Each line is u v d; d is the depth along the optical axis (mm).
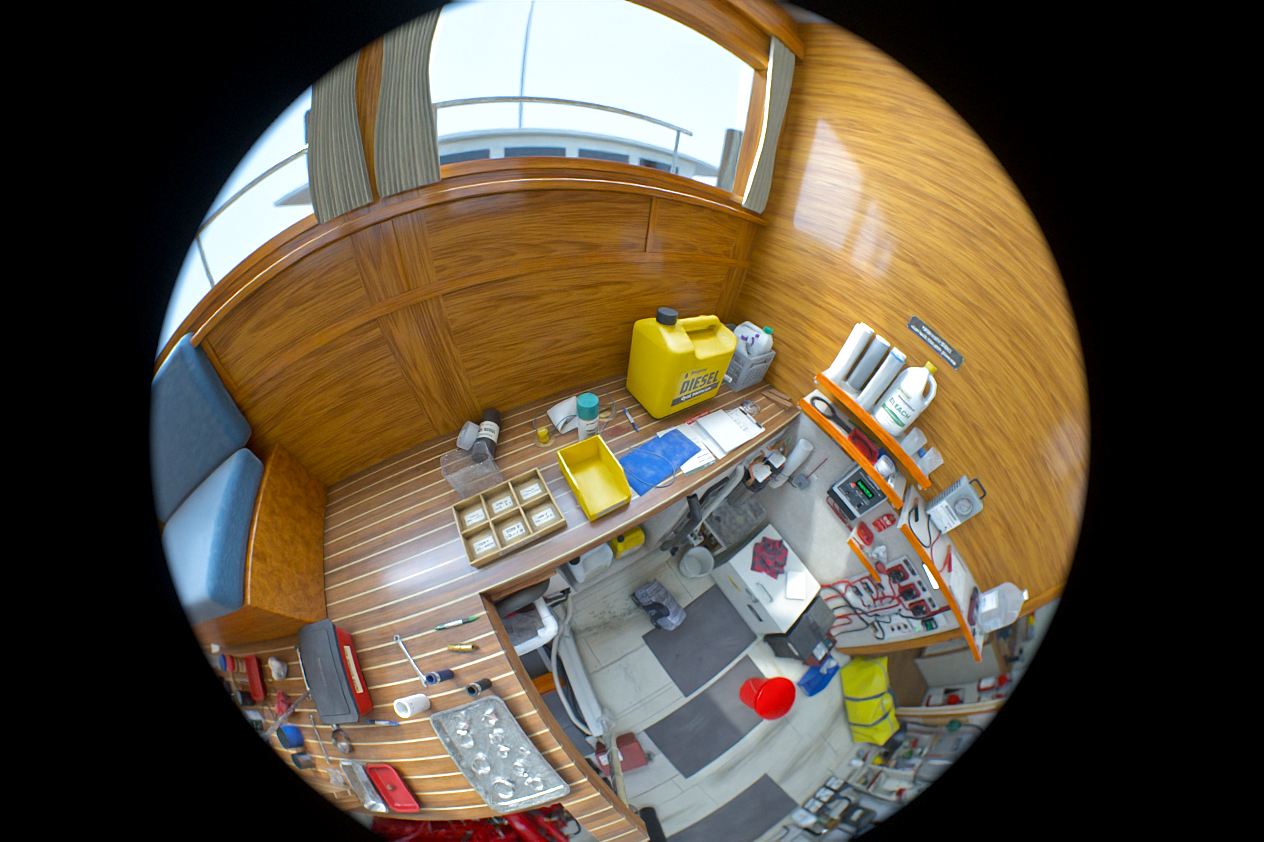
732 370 1106
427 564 543
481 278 553
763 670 1092
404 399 653
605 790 231
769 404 1106
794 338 992
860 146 271
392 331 501
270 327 227
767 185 643
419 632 418
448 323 592
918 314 462
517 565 589
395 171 222
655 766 686
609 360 1050
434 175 280
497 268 557
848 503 906
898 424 579
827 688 902
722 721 880
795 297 896
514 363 819
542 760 251
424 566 537
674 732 852
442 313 562
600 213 578
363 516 581
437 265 464
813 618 1073
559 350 883
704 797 478
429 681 297
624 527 721
